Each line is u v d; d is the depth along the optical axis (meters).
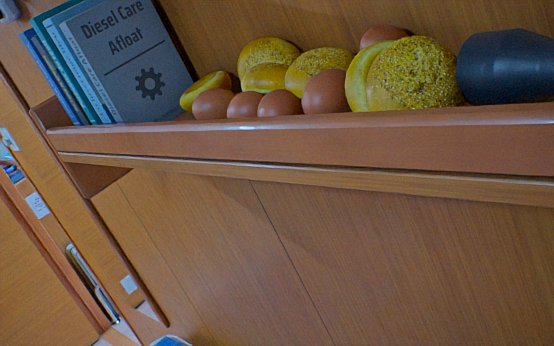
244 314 1.314
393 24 0.553
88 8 0.791
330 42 0.626
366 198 0.741
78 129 0.845
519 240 0.597
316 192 0.815
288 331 1.186
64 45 0.777
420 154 0.375
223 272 1.255
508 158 0.327
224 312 1.407
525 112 0.308
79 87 0.844
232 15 0.719
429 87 0.403
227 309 1.378
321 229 0.863
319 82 0.485
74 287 3.064
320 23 0.620
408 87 0.402
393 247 0.760
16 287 2.861
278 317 1.181
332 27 0.611
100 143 0.800
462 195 0.369
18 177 3.170
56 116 0.978
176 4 0.792
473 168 0.350
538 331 0.656
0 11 1.201
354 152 0.421
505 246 0.616
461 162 0.354
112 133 0.745
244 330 1.378
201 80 0.792
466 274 0.688
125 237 1.646
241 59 0.665
